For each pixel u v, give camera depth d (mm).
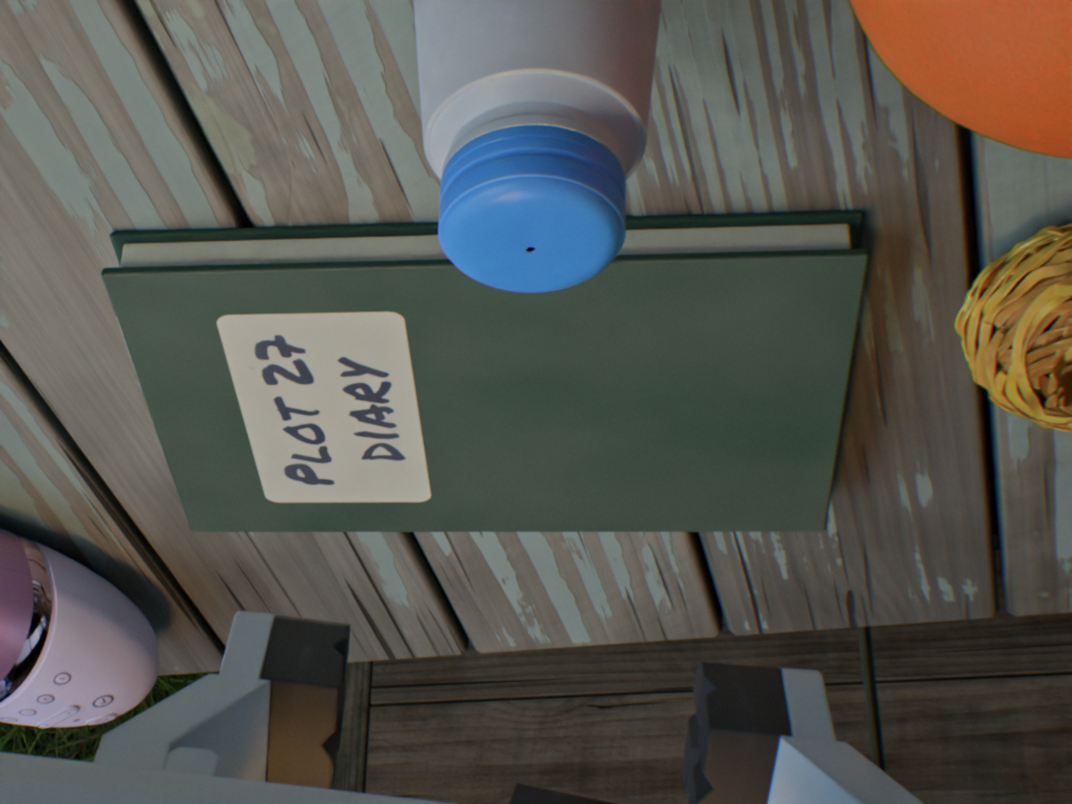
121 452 710
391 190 577
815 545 720
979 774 1877
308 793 210
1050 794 1848
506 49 420
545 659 2073
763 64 521
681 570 743
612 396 621
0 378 678
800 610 760
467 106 424
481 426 642
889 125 536
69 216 601
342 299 592
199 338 615
